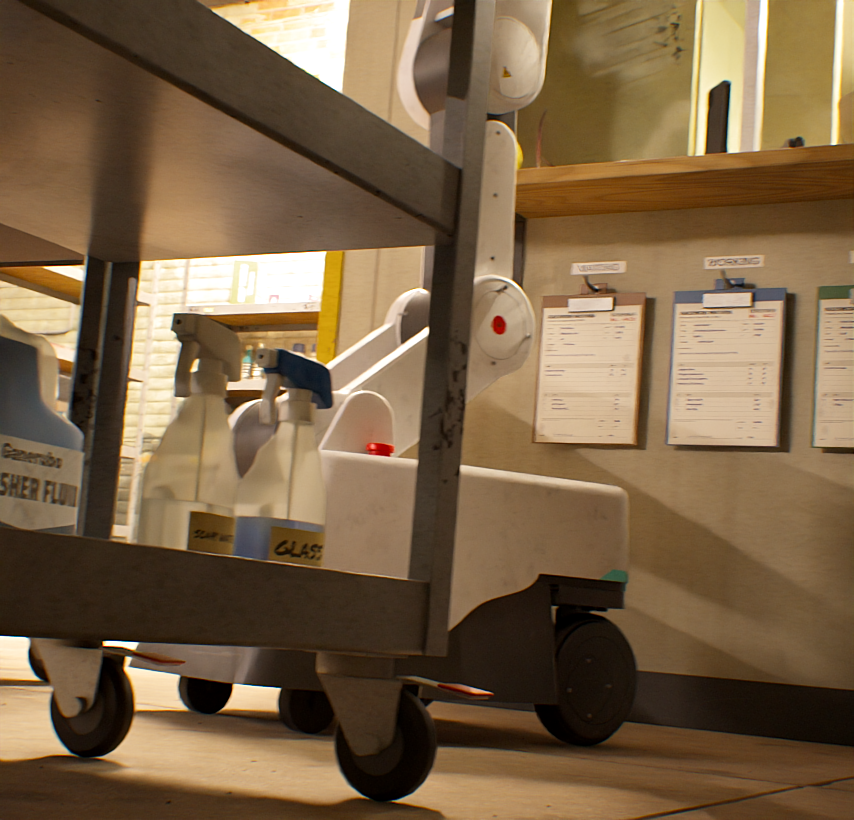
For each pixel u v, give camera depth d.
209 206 1.427
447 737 2.220
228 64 1.149
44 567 0.979
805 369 2.982
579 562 2.234
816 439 2.927
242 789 1.379
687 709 2.984
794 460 2.964
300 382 1.438
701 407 3.047
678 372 3.081
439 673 2.069
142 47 1.063
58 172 1.353
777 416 2.971
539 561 2.197
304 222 1.457
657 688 3.019
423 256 2.503
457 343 1.458
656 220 3.181
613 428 3.130
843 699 2.846
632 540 3.097
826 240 3.002
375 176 1.335
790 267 3.028
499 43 2.433
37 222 1.543
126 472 8.532
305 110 1.239
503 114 2.489
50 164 1.330
